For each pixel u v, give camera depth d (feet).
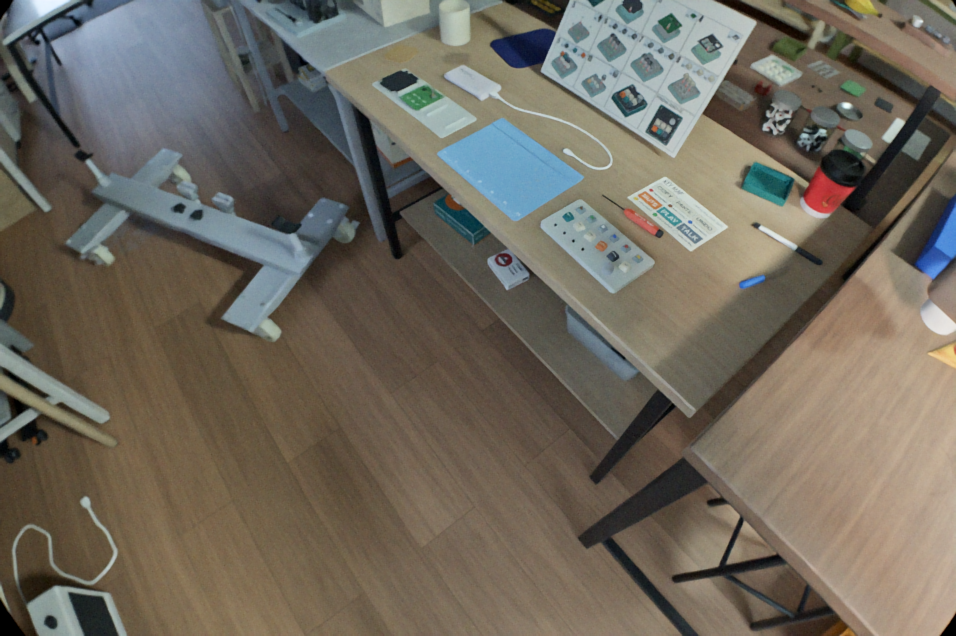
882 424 1.810
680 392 2.398
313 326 5.605
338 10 4.538
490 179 3.230
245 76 7.342
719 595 4.035
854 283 2.192
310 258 5.609
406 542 4.345
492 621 3.985
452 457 4.767
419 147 3.429
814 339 2.031
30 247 6.399
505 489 4.595
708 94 2.997
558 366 4.426
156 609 3.976
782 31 9.393
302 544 4.331
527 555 4.275
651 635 3.887
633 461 4.719
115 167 7.277
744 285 2.706
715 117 3.709
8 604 3.806
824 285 5.834
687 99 3.102
